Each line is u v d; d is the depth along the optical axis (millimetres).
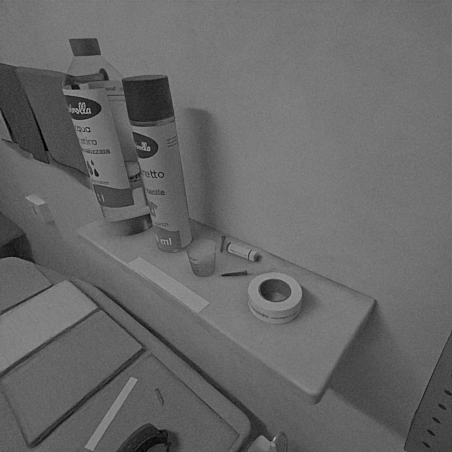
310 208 372
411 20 241
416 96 257
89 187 802
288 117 340
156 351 812
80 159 570
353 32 267
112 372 748
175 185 413
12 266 1160
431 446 383
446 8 230
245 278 406
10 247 2090
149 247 479
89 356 787
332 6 269
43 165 967
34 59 687
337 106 301
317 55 293
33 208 1160
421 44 243
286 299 344
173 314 799
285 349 314
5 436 678
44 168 974
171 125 379
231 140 409
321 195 354
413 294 333
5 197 1569
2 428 691
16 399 717
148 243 489
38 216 1162
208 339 723
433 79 246
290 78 320
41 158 696
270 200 408
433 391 345
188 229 462
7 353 815
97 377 736
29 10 607
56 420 669
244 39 336
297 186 371
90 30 510
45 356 799
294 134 344
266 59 329
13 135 832
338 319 343
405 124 270
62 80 497
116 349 797
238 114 383
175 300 385
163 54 425
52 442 653
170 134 381
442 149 261
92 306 932
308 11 283
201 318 358
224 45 355
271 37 315
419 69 249
